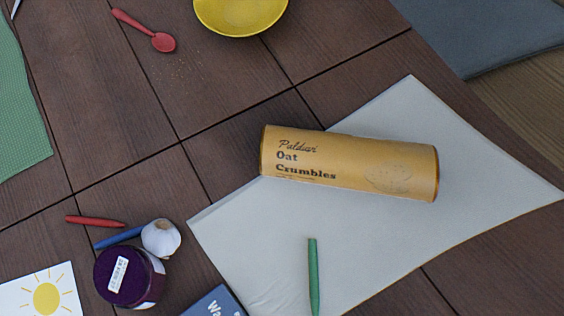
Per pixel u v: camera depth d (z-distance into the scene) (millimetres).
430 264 597
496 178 610
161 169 757
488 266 582
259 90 757
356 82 713
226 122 753
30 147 847
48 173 819
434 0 979
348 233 636
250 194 696
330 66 736
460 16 953
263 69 769
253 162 716
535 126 871
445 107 658
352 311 603
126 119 811
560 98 879
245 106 754
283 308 626
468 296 577
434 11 971
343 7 767
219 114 762
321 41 756
